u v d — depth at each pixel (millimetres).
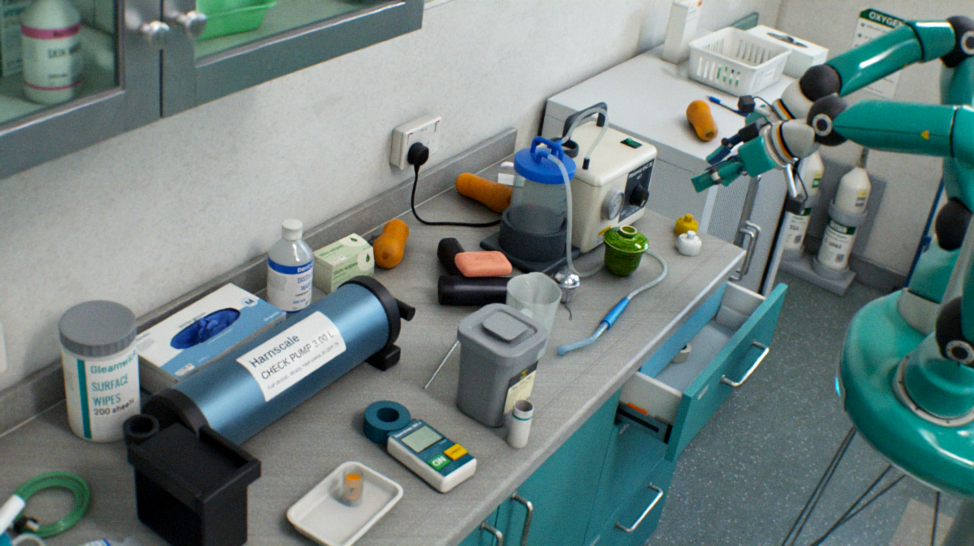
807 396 3363
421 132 2054
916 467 1652
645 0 2800
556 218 2063
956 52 1802
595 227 2055
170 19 1032
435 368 1717
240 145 1681
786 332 3677
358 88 1888
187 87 1089
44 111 950
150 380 1546
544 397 1688
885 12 3649
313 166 1864
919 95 3681
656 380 1877
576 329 1865
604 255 2040
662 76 2733
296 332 1532
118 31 989
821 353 3590
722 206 2574
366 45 1320
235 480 1250
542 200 2089
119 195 1499
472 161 2301
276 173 1785
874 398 1716
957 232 1870
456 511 1445
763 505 2892
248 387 1432
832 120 1481
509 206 2060
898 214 3881
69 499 1360
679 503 2863
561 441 1636
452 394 1665
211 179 1653
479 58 2198
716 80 2757
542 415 1649
